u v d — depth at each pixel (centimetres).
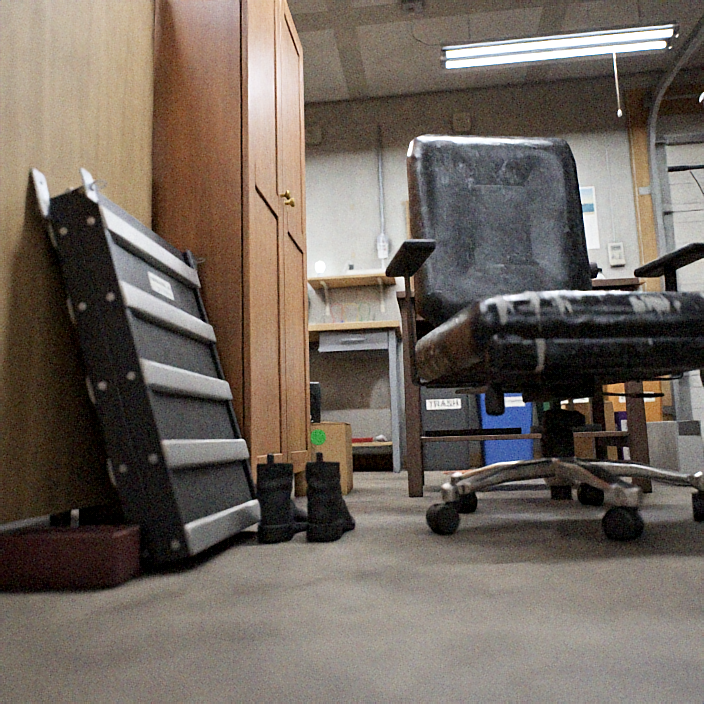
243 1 173.0
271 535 130.5
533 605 78.0
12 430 105.3
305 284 237.9
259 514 145.0
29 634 71.8
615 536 121.1
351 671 57.8
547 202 192.1
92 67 136.7
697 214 401.0
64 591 92.7
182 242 166.1
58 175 122.1
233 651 64.3
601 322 121.3
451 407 376.3
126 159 151.0
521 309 120.5
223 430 145.1
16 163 109.4
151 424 107.9
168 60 173.5
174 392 122.5
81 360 127.4
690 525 136.9
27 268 111.3
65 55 126.2
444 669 57.6
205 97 170.6
